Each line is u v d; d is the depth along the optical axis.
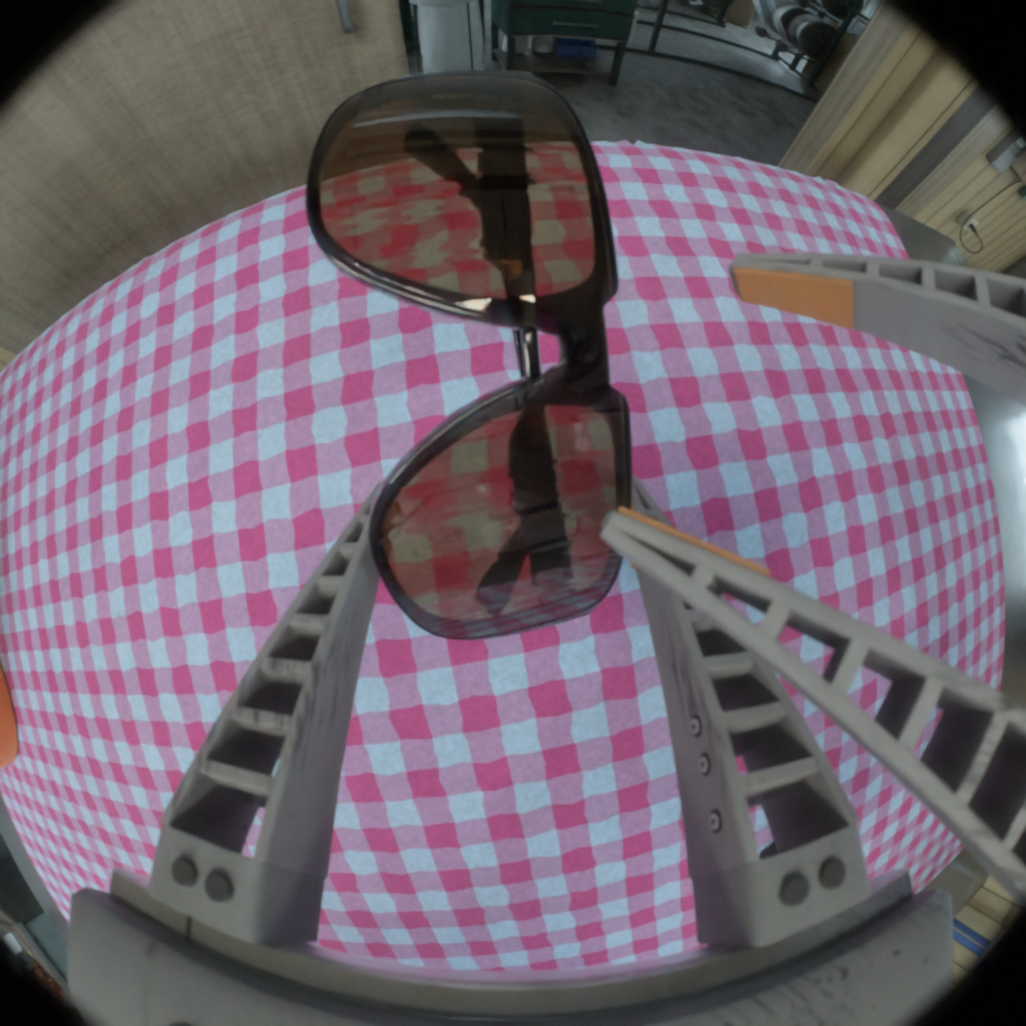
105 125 0.235
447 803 0.242
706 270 0.285
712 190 0.290
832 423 0.273
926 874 0.217
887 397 0.278
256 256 0.275
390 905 0.230
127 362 0.272
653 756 0.247
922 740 0.243
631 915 0.230
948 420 0.279
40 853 0.204
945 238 0.326
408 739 0.247
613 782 0.244
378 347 0.274
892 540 0.264
